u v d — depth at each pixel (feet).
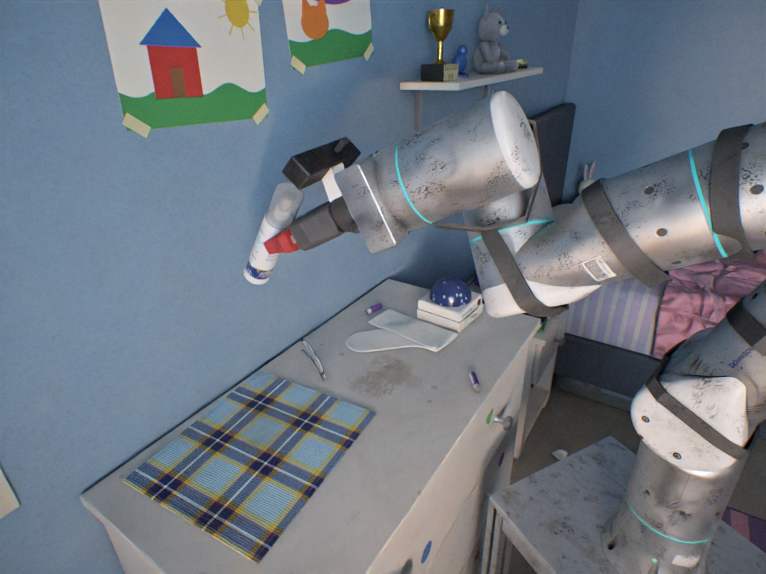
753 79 7.001
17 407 2.126
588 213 1.489
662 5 7.257
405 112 4.227
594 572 2.575
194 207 2.646
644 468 2.337
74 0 1.953
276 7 2.800
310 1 3.004
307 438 2.718
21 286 2.029
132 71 2.202
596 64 8.035
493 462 3.799
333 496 2.373
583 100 8.353
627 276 1.528
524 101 6.761
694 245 1.349
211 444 2.703
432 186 1.544
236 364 3.197
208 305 2.885
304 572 2.034
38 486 2.284
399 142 1.656
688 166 1.334
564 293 1.630
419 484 2.420
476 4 4.877
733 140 1.277
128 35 2.152
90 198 2.179
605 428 6.487
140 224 2.406
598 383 6.622
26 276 2.036
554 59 7.469
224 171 2.758
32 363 2.135
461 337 3.618
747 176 1.226
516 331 3.666
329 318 3.978
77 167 2.104
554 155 7.864
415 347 3.519
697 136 7.637
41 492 2.303
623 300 6.066
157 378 2.701
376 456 2.595
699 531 2.261
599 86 8.134
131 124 2.251
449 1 4.419
